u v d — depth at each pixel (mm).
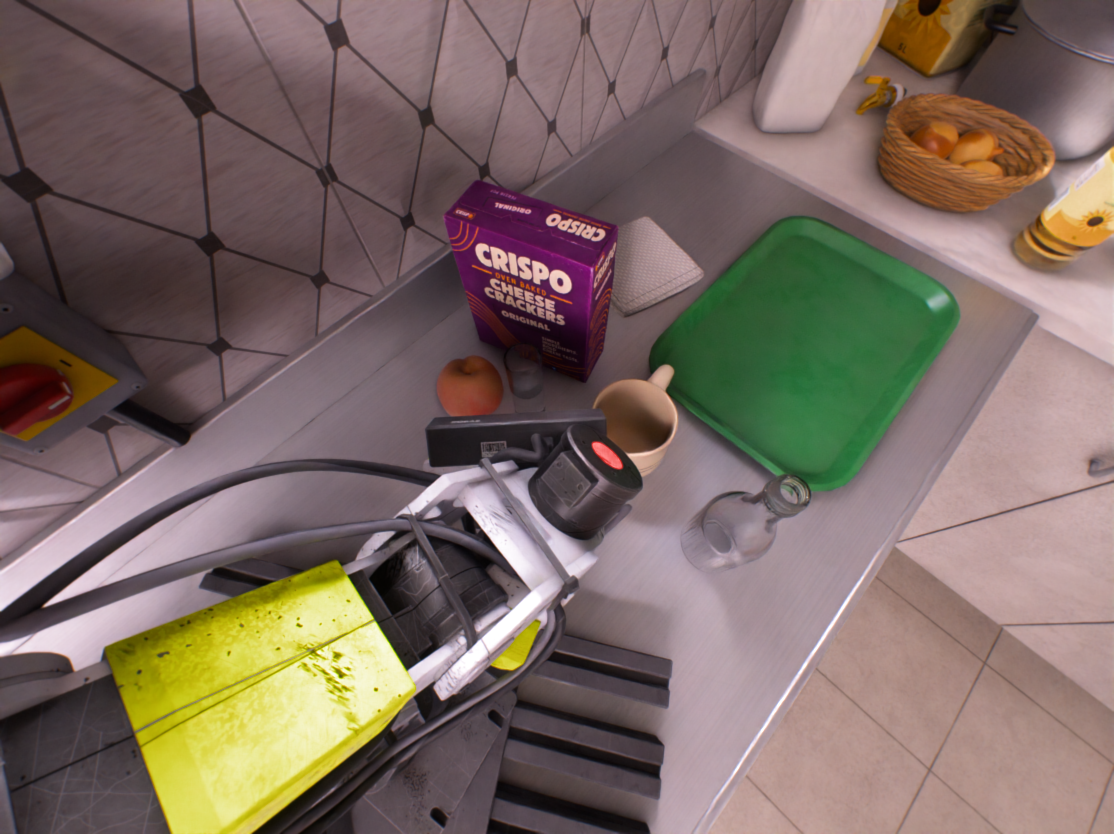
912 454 542
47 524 430
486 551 240
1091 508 799
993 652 1227
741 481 533
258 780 132
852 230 704
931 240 691
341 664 169
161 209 341
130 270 351
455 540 230
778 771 1127
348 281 507
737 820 1088
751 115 837
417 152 467
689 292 658
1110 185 550
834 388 578
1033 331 687
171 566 147
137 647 140
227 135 342
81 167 295
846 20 659
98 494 440
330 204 435
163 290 377
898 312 628
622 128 669
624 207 738
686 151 796
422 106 440
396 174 466
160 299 380
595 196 728
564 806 393
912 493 522
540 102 543
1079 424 725
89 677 131
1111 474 739
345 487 542
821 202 732
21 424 282
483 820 367
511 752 391
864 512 513
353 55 369
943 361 597
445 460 313
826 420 559
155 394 428
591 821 372
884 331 615
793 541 502
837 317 627
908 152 678
